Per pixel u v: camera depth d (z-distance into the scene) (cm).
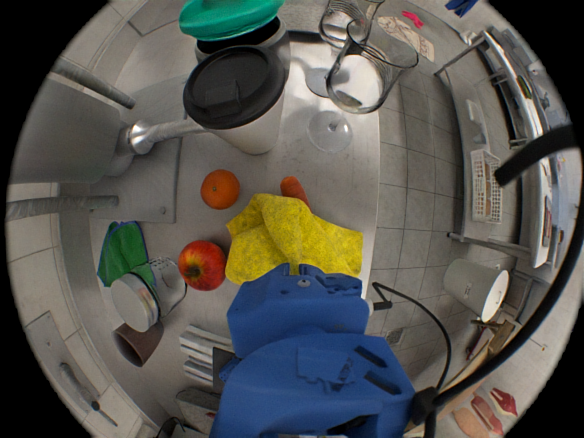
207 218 24.2
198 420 26.2
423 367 144.3
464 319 138.4
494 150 114.6
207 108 8.9
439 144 112.3
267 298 7.1
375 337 6.8
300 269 16.1
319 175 24.2
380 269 122.3
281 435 30.2
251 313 7.0
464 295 96.3
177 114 20.8
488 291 72.8
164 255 24.6
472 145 93.4
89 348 15.0
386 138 110.7
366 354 5.9
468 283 94.8
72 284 15.4
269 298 7.1
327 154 23.9
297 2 18.2
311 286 8.3
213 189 20.2
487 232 103.6
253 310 7.1
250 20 7.6
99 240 23.4
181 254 19.3
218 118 9.9
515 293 125.8
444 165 114.7
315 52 21.4
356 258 23.9
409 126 109.9
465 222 100.7
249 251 20.0
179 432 26.3
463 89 86.2
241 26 8.3
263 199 19.0
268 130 15.4
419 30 92.1
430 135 111.2
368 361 5.2
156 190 22.1
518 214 127.7
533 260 35.2
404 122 109.4
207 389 28.9
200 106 9.3
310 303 7.0
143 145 17.6
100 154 12.9
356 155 24.1
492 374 101.7
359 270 22.7
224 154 23.2
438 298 129.8
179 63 20.1
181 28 6.7
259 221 22.4
